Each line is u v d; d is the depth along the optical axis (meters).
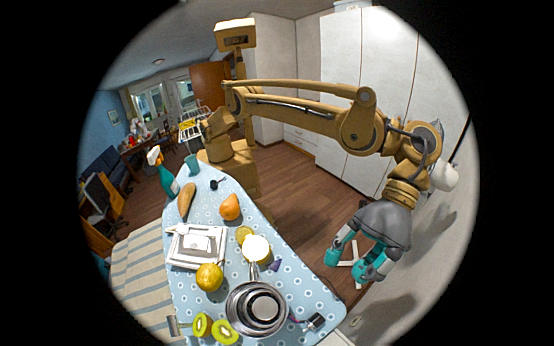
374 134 0.171
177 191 0.523
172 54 1.988
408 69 0.592
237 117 0.385
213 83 2.796
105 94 1.676
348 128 0.177
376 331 0.259
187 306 0.210
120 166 1.913
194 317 0.191
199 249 0.313
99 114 1.511
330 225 1.329
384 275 0.123
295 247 1.181
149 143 1.942
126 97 2.580
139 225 1.311
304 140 2.283
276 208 1.555
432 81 0.486
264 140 2.616
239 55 0.506
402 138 0.146
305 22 1.418
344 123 0.177
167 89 3.579
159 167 0.435
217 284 0.233
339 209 1.476
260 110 0.316
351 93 0.136
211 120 0.540
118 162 2.206
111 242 0.947
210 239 0.348
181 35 1.308
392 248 0.123
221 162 0.719
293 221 1.407
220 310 0.216
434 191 0.752
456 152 0.530
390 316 0.278
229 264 0.313
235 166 0.692
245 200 0.494
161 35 1.029
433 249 0.354
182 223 0.379
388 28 0.503
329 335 0.174
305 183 1.852
